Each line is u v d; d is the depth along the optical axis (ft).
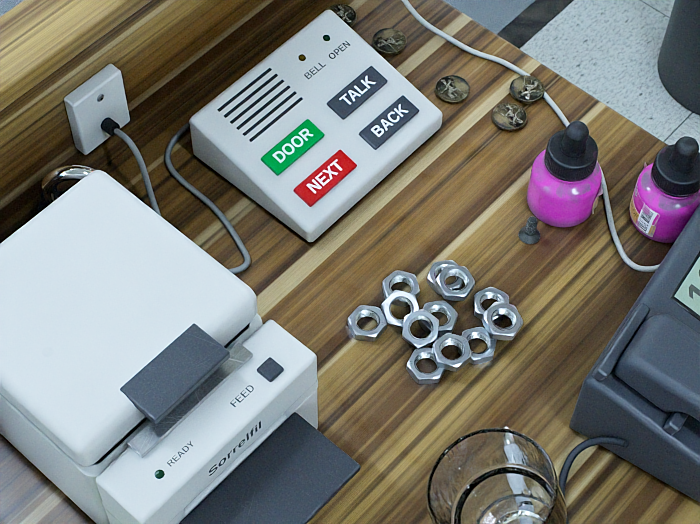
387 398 2.982
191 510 2.614
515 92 3.451
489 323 3.002
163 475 2.505
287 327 3.078
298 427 2.707
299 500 2.621
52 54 2.797
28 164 3.066
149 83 3.251
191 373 2.540
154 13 3.101
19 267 2.669
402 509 2.838
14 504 2.832
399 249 3.200
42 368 2.545
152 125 3.369
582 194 3.145
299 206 3.172
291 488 2.634
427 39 3.569
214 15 3.296
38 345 2.572
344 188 3.215
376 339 3.058
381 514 2.831
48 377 2.535
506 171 3.332
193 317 2.611
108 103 3.098
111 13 2.868
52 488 2.853
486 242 3.214
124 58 3.113
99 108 3.082
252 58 3.524
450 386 3.000
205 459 2.527
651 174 3.128
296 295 3.126
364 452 2.909
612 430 2.827
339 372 3.016
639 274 3.170
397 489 2.863
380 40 3.548
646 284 3.155
